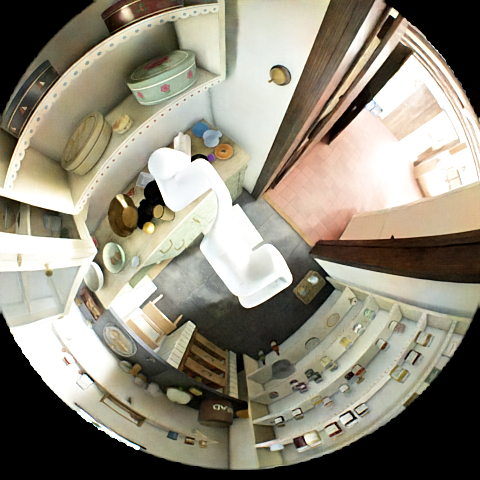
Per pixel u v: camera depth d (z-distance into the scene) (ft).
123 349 1.687
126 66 0.771
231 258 0.950
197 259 5.015
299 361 3.064
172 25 0.597
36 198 0.391
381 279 2.090
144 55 0.805
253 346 4.488
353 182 5.789
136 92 0.921
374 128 6.748
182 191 0.988
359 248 2.866
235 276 0.938
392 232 2.664
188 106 2.188
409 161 6.715
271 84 1.299
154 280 4.792
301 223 5.362
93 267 2.087
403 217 2.471
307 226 5.353
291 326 4.687
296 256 5.162
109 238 2.285
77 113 0.705
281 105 1.496
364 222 4.315
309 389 1.722
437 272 0.568
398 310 1.527
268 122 1.940
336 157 5.948
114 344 1.651
